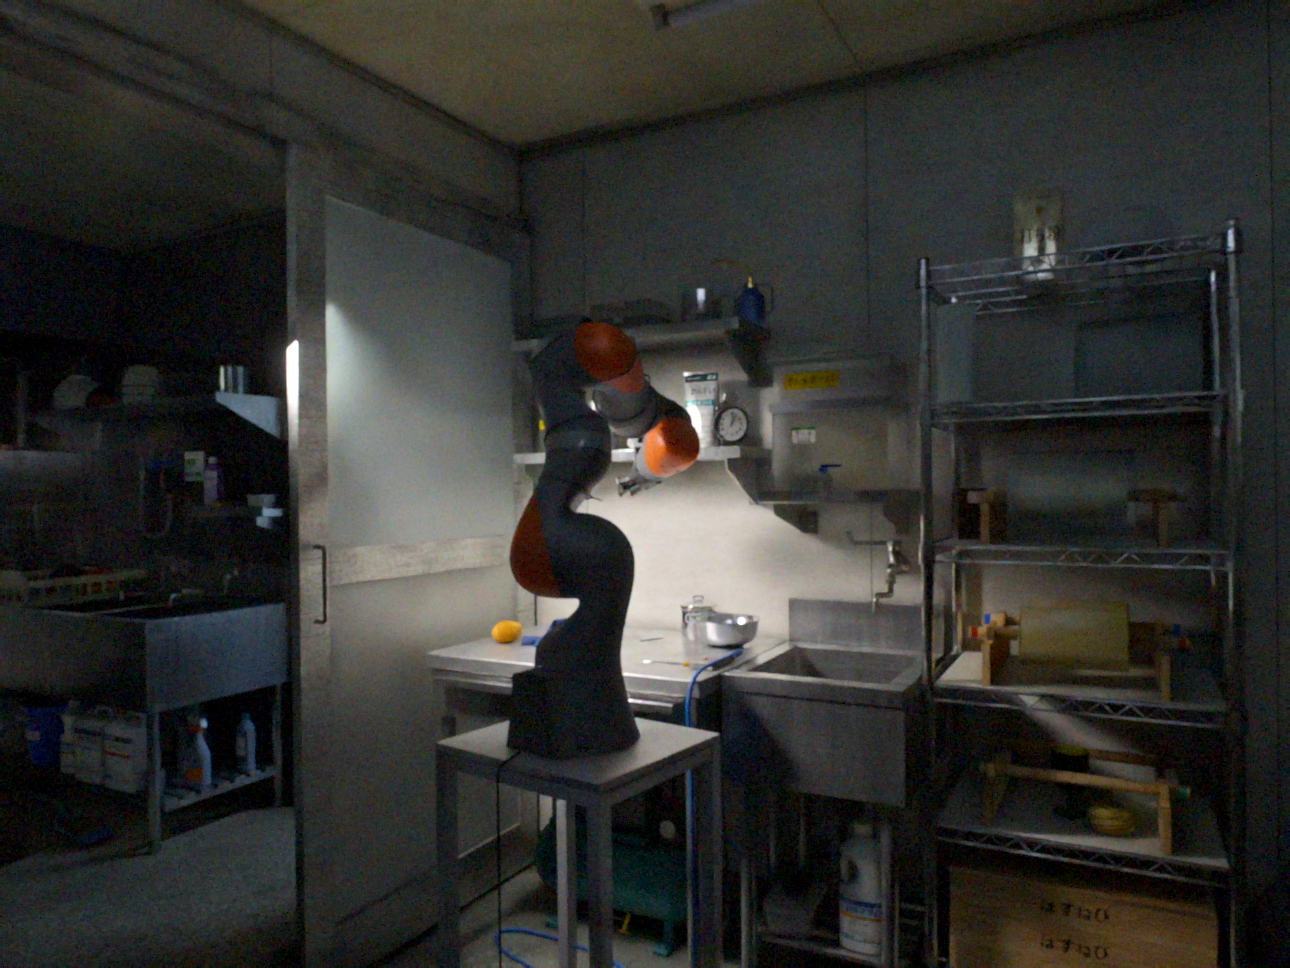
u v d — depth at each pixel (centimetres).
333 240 219.2
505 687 218.8
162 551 387.6
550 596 170.1
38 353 424.9
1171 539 195.0
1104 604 199.8
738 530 257.4
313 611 211.0
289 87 212.3
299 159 208.6
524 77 238.1
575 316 261.5
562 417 175.2
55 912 257.8
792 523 235.3
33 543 388.7
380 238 233.1
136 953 234.4
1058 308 216.5
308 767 209.2
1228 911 185.6
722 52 225.7
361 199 225.7
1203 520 202.3
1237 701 163.7
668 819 234.6
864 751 189.1
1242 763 163.5
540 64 230.9
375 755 229.6
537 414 291.1
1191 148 202.9
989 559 224.6
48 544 394.2
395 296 237.8
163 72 177.8
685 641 247.1
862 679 230.0
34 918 254.2
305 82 216.5
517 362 283.5
